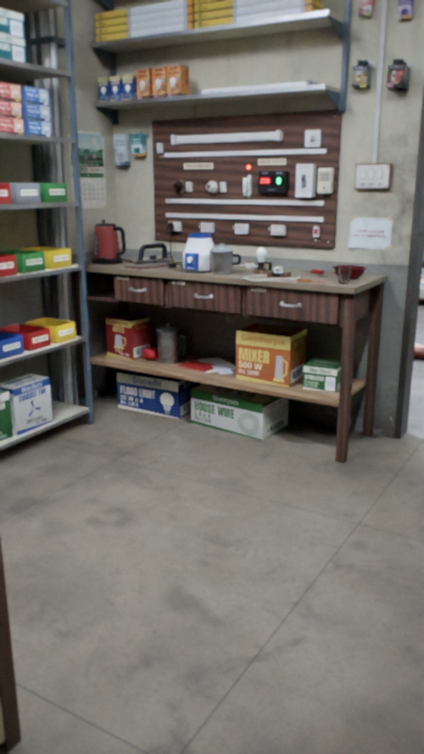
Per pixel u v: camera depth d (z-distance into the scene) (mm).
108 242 3690
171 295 3416
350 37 3086
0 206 2901
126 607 2086
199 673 1805
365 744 1576
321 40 3157
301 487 2905
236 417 3495
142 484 2936
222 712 1672
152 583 2211
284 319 3135
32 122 3032
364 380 3433
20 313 3492
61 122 3353
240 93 3201
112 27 3509
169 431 3561
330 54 3152
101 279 4012
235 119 3463
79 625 2002
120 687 1756
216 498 2805
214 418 3584
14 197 3018
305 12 2977
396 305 3282
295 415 3734
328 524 2590
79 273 3428
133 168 3894
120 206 4010
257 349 3354
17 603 2107
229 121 3483
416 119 3024
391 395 3411
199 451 3296
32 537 2499
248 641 1931
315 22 3045
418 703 1700
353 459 3197
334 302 2962
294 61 3249
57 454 3263
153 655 1874
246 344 3378
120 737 1598
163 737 1597
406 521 2612
